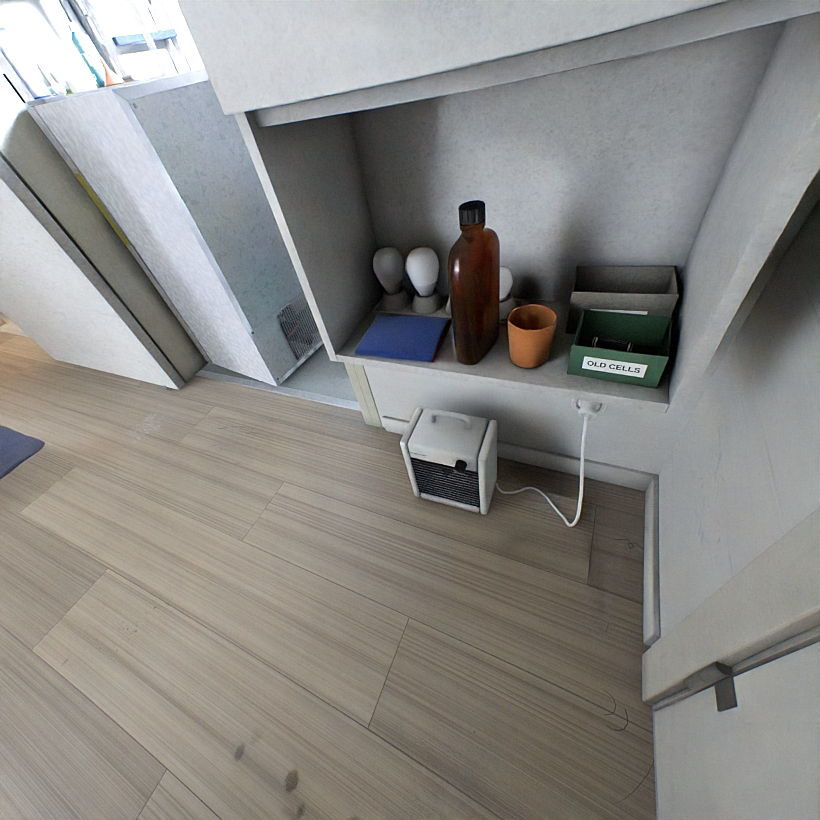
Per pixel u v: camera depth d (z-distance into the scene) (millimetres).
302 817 614
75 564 1031
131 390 1587
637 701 632
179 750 705
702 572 526
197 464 1208
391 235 688
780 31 376
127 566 995
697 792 452
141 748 719
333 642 775
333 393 1326
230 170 1034
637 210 509
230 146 1018
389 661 733
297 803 626
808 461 357
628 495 873
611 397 480
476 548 854
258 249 1167
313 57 340
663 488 779
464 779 607
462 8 280
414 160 581
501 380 538
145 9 1883
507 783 596
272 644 795
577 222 548
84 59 1539
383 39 310
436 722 658
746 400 497
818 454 346
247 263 1149
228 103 402
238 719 717
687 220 496
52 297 1379
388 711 681
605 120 461
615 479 884
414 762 630
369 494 1008
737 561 442
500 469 985
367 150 600
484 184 564
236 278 1132
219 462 1196
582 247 568
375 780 625
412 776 620
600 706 635
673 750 527
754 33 382
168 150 904
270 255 1209
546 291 640
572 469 922
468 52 294
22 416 1599
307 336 1438
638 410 737
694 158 454
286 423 1264
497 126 508
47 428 1505
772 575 350
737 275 337
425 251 622
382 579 845
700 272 442
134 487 1190
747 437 475
